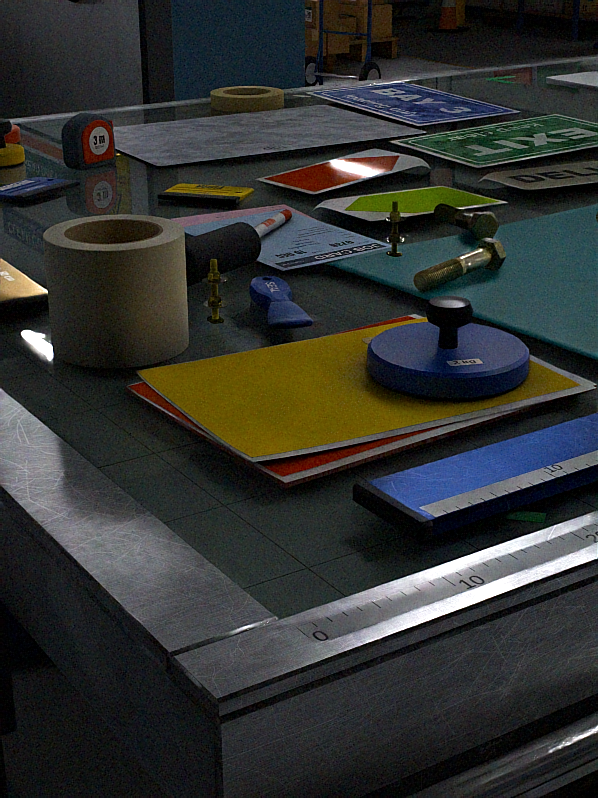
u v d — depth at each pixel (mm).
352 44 9130
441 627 727
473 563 781
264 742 681
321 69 8066
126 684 754
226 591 753
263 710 674
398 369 1005
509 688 776
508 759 749
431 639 728
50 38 5704
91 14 5309
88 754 1677
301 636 708
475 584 758
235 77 5656
